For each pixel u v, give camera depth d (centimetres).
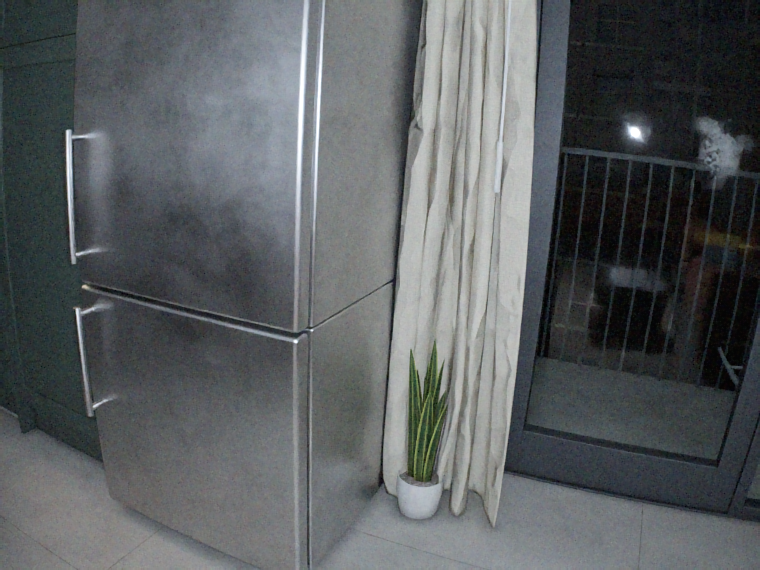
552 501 189.6
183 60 120.7
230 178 122.2
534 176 180.9
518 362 196.5
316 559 150.4
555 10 166.2
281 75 112.1
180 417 144.9
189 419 143.7
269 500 139.0
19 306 185.3
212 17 115.5
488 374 180.6
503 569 157.3
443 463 177.8
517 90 145.7
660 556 159.5
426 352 176.1
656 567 154.8
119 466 161.9
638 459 186.2
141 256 137.9
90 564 144.2
